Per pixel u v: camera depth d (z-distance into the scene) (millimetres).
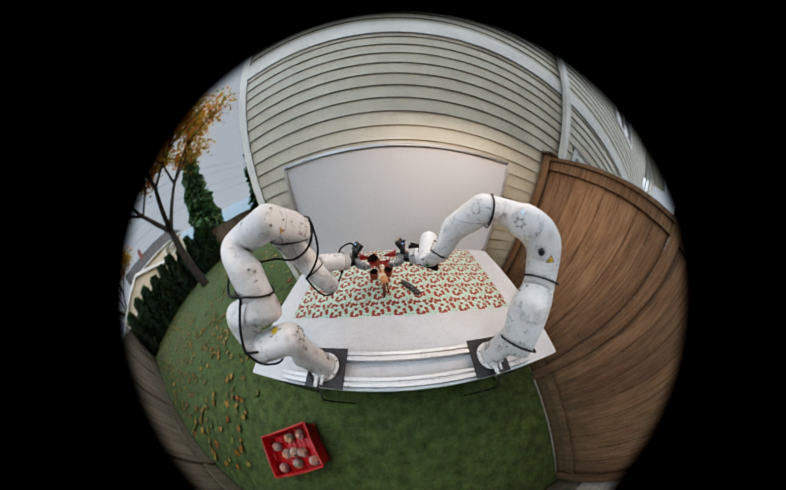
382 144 607
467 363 553
